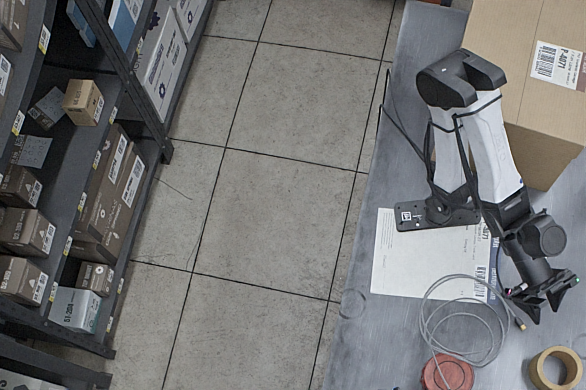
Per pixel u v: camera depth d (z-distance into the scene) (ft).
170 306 6.727
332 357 3.604
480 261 3.694
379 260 3.698
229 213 6.906
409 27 3.990
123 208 6.226
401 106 3.879
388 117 3.866
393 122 3.845
